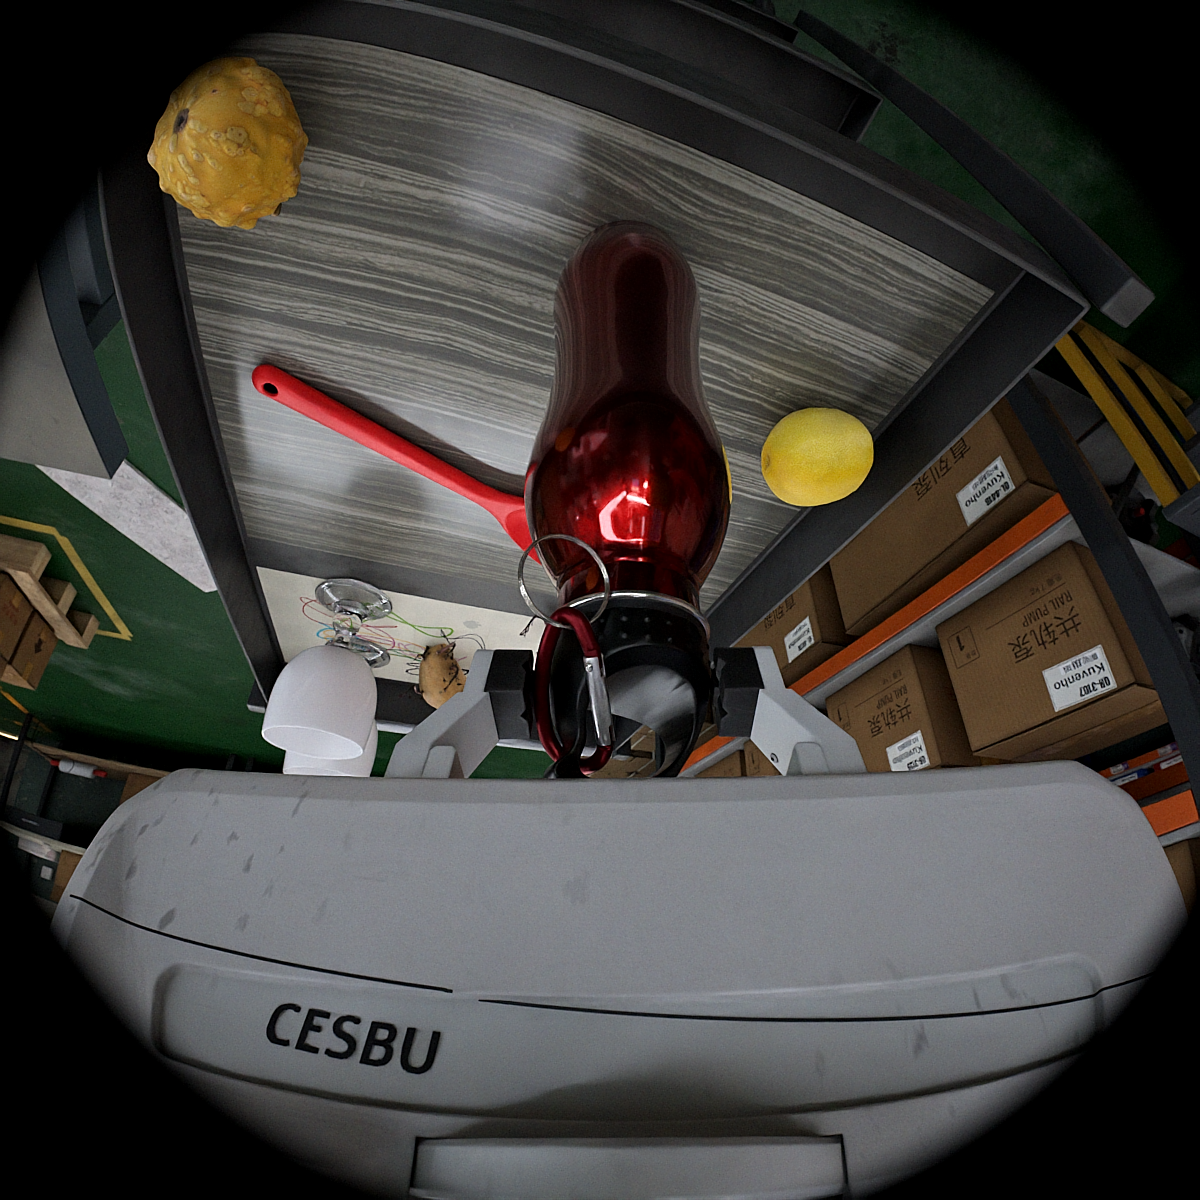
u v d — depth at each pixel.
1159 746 2.422
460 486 0.396
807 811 0.099
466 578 0.518
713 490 0.177
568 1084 0.069
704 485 0.174
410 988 0.077
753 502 0.430
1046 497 0.899
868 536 1.263
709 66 0.451
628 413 0.173
